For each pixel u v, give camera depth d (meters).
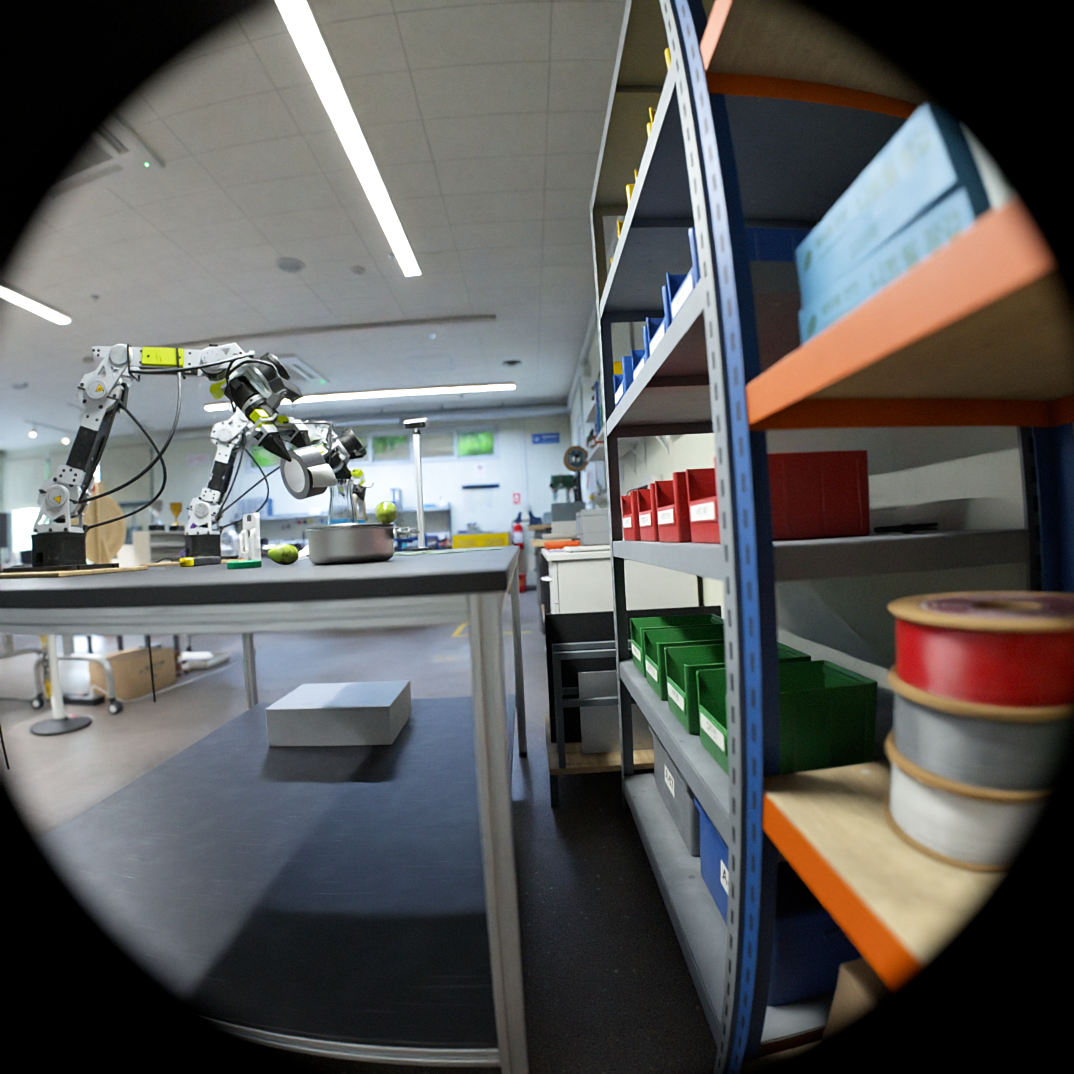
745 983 0.528
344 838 0.957
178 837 0.930
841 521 0.714
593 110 2.242
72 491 0.913
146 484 7.699
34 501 7.694
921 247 0.324
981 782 0.333
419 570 0.554
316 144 2.326
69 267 2.974
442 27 1.740
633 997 0.784
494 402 7.484
